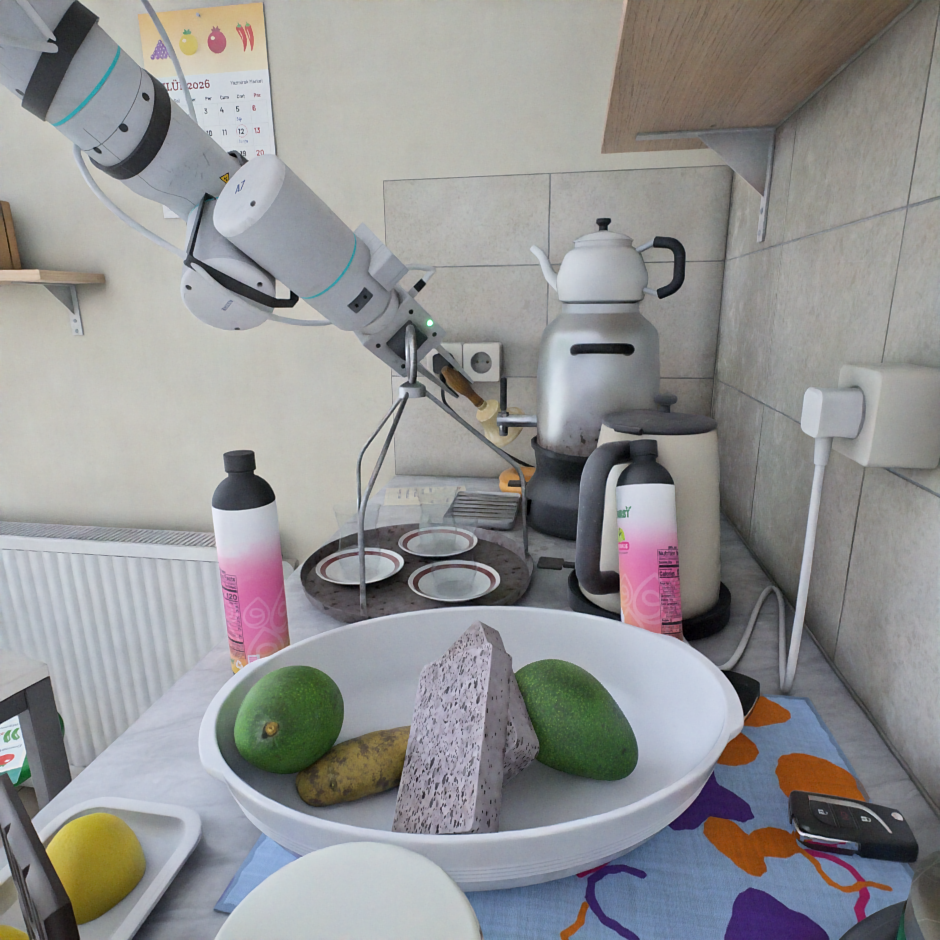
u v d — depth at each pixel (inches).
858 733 19.06
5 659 27.31
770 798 16.52
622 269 32.16
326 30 41.55
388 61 41.42
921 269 17.79
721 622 24.96
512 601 27.27
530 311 44.13
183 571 49.02
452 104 41.46
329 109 42.82
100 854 13.54
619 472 24.28
